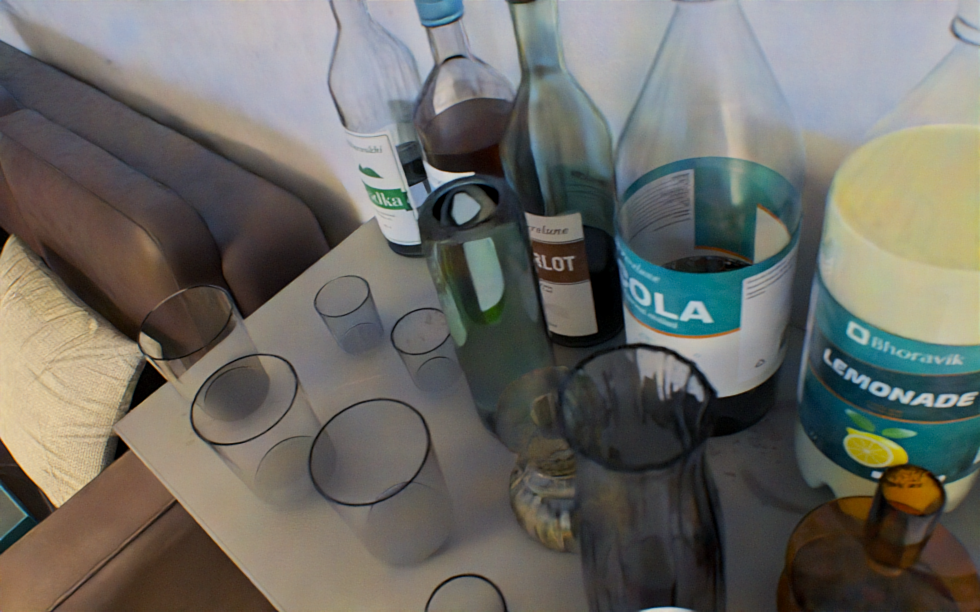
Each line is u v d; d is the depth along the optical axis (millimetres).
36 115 1226
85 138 1268
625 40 554
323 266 765
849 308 368
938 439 393
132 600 886
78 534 881
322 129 1002
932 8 398
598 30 566
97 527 881
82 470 1039
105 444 1039
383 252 759
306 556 552
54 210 1109
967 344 342
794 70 476
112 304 1157
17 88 1472
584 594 488
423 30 714
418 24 713
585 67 599
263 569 553
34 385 1041
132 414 687
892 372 370
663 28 524
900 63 428
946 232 332
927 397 372
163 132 1223
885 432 402
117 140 1238
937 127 376
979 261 318
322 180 1111
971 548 455
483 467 568
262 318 734
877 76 442
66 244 1161
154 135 1221
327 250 1077
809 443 465
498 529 532
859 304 360
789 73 480
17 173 1174
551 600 490
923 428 389
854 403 402
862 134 472
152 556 889
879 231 340
